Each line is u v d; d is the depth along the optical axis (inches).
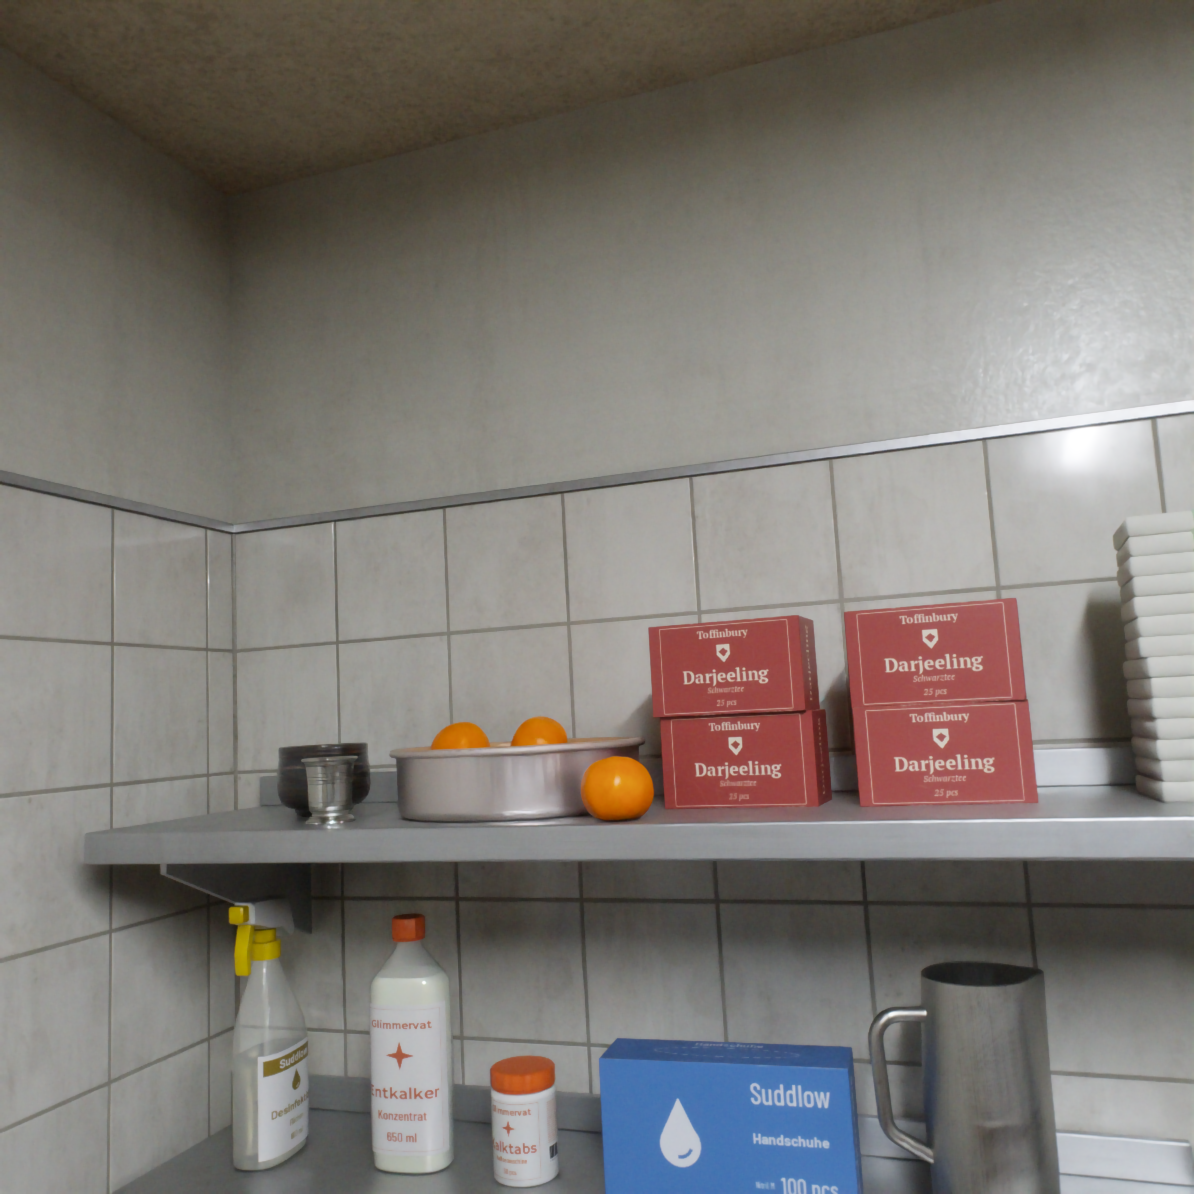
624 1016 44.55
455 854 35.50
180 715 48.98
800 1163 35.89
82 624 44.11
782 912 42.78
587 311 48.23
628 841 33.55
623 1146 37.61
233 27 42.56
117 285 47.74
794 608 43.77
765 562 44.36
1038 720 40.29
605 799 33.70
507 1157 39.21
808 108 45.64
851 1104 35.86
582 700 46.50
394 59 45.05
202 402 52.38
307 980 49.75
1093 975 38.89
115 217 48.01
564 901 45.94
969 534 41.75
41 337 43.51
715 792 37.28
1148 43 41.33
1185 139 40.56
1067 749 39.20
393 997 41.50
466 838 35.43
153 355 49.47
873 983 41.41
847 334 44.16
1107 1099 38.38
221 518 52.94
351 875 49.50
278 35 43.17
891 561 42.65
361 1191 39.41
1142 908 38.59
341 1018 48.97
